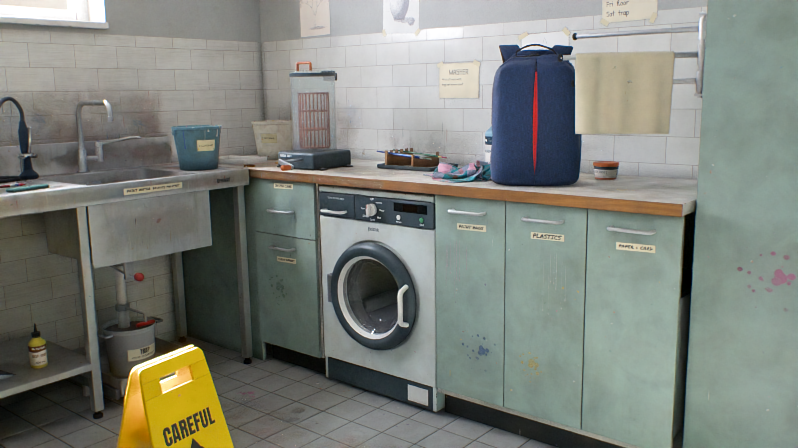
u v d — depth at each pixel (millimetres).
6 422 2873
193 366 1921
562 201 2358
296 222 3186
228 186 3231
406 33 3423
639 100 2243
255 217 3353
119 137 3466
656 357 2255
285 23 3911
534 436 2658
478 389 2700
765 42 2018
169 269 3748
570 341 2433
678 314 2197
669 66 2207
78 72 3285
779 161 2039
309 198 3113
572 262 2386
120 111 3458
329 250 3106
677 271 2176
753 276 2125
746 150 2088
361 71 3628
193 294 3780
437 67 3341
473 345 2685
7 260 3131
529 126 2518
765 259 2098
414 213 2782
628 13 2762
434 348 2823
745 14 2039
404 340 2925
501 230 2538
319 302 3186
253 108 4056
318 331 3200
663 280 2206
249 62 4004
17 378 2712
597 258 2329
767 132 2047
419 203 2760
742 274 2144
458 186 2604
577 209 2348
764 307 2119
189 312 3827
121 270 2980
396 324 2883
